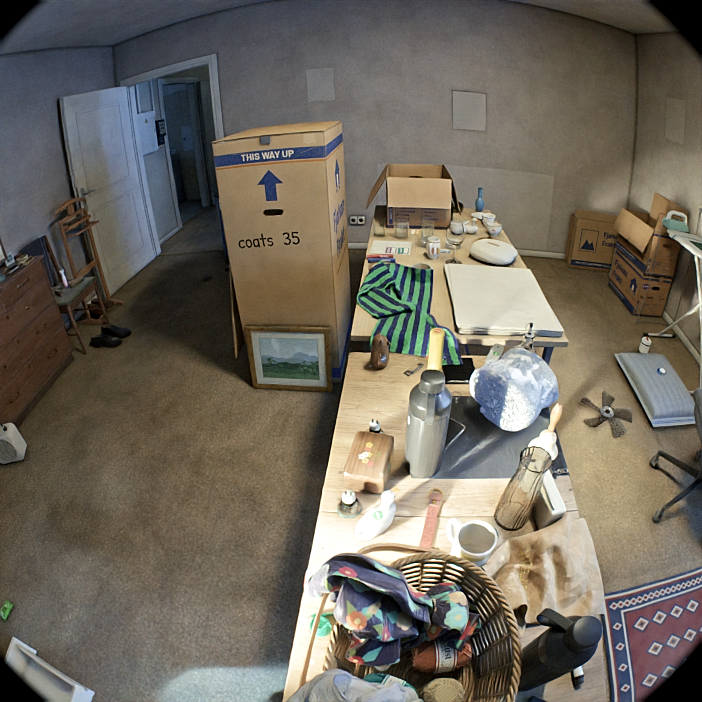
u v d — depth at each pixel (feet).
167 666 3.445
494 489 2.903
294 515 5.434
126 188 11.580
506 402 3.255
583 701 1.395
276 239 6.256
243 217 6.090
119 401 7.512
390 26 8.927
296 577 4.630
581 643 1.148
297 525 5.295
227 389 7.735
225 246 11.907
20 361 6.842
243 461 6.272
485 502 2.816
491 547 2.276
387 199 6.980
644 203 9.646
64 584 4.147
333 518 2.809
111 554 4.716
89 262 10.928
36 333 7.343
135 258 12.690
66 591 4.059
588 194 10.874
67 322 10.072
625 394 6.870
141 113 11.810
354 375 4.137
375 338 4.064
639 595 3.613
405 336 4.408
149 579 4.467
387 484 3.038
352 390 3.954
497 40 8.671
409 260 6.057
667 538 4.196
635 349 8.039
